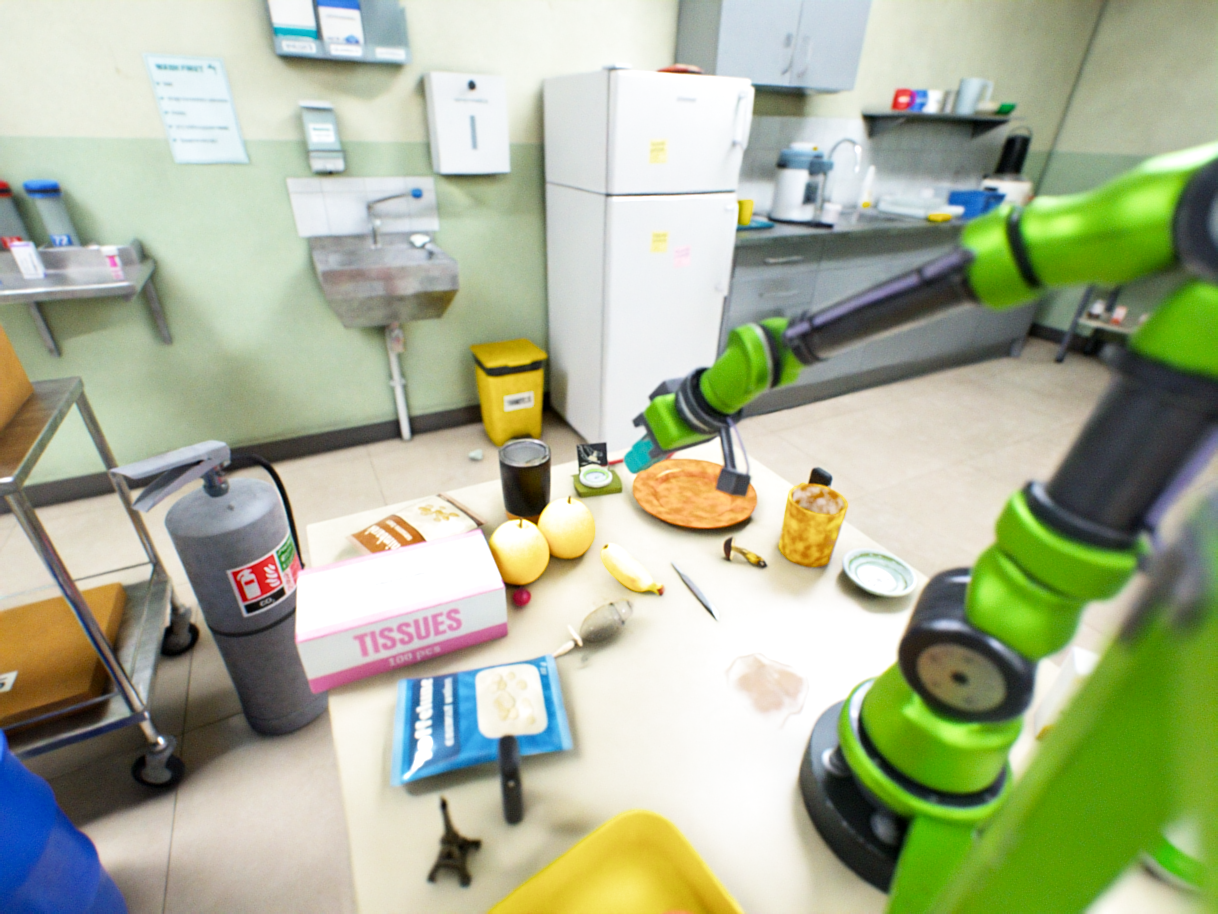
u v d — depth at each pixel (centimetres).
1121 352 31.7
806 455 264.4
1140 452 31.4
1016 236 33.6
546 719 58.2
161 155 186.8
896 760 45.8
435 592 66.0
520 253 256.6
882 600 78.1
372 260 220.3
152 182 188.8
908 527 217.9
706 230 222.6
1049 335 422.5
